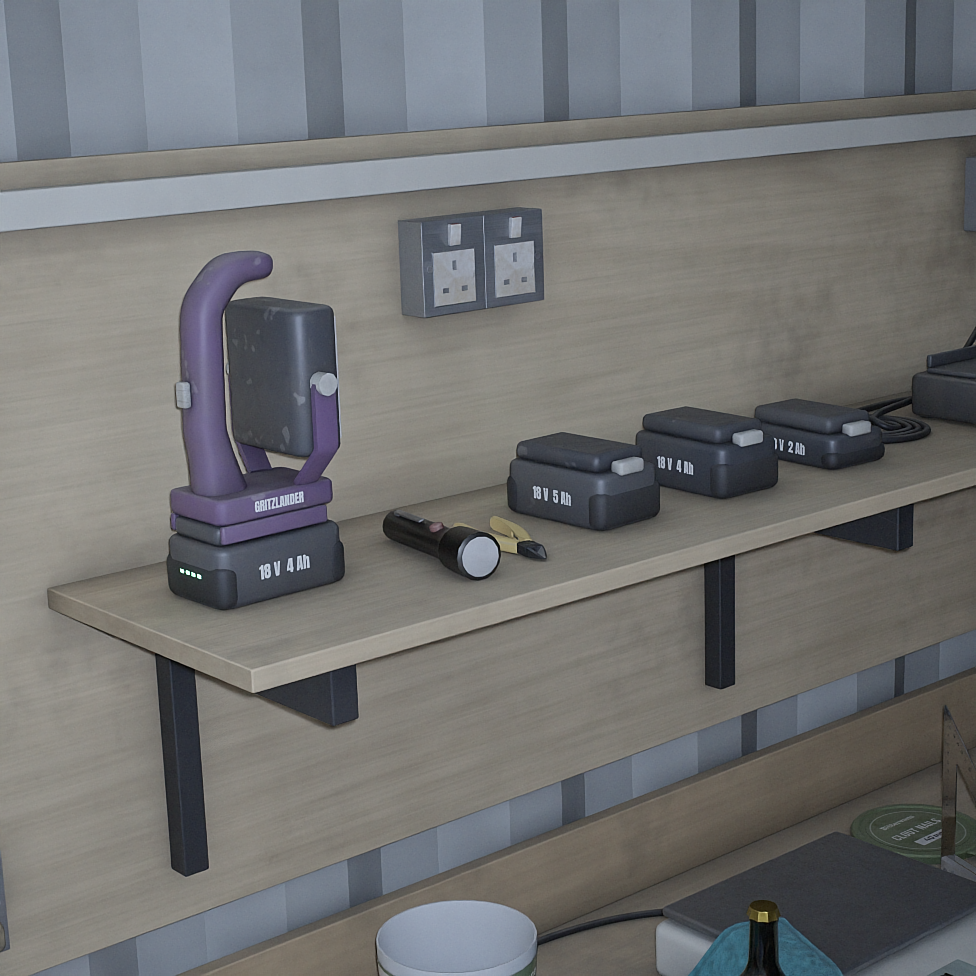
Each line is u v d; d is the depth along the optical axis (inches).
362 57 69.00
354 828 71.81
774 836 86.95
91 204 59.64
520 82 72.12
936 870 75.24
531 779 77.46
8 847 62.39
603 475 66.06
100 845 64.66
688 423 71.28
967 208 90.07
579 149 72.51
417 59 70.33
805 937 69.70
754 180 80.52
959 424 81.83
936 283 89.70
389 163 66.84
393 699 72.06
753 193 80.60
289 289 66.13
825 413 75.14
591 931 78.41
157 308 62.87
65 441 61.44
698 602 82.36
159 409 63.52
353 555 64.46
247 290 65.03
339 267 67.36
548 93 73.48
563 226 73.92
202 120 64.13
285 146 65.12
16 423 60.23
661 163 75.44
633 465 66.55
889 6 85.27
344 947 71.56
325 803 70.71
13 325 59.64
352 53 68.69
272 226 65.28
